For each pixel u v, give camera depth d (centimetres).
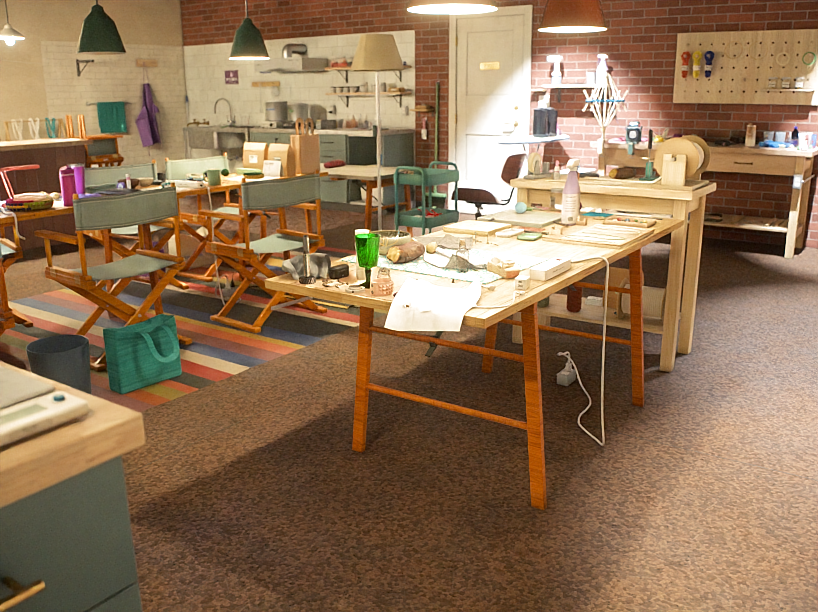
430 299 202.2
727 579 204.7
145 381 345.4
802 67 612.2
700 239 368.7
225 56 983.8
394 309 202.2
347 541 225.4
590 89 722.0
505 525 233.1
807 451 277.6
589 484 256.9
